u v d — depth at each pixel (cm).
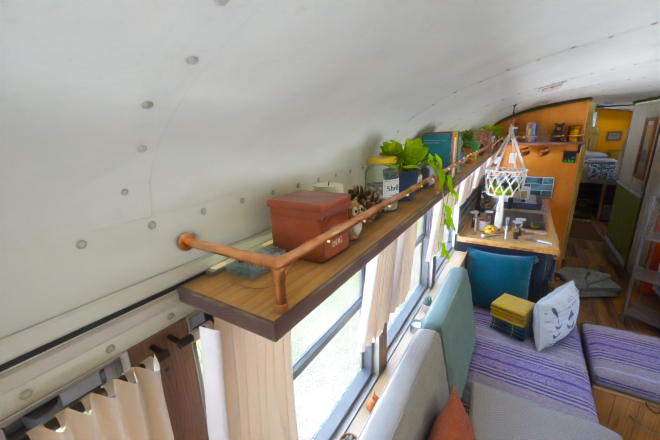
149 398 35.3
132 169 33.8
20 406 29.9
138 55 22.5
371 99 57.7
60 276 31.4
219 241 47.7
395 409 89.2
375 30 32.6
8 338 28.4
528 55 66.6
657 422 153.1
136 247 37.3
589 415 137.1
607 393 161.4
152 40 21.7
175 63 24.9
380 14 29.6
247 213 52.0
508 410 133.4
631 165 387.6
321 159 67.5
